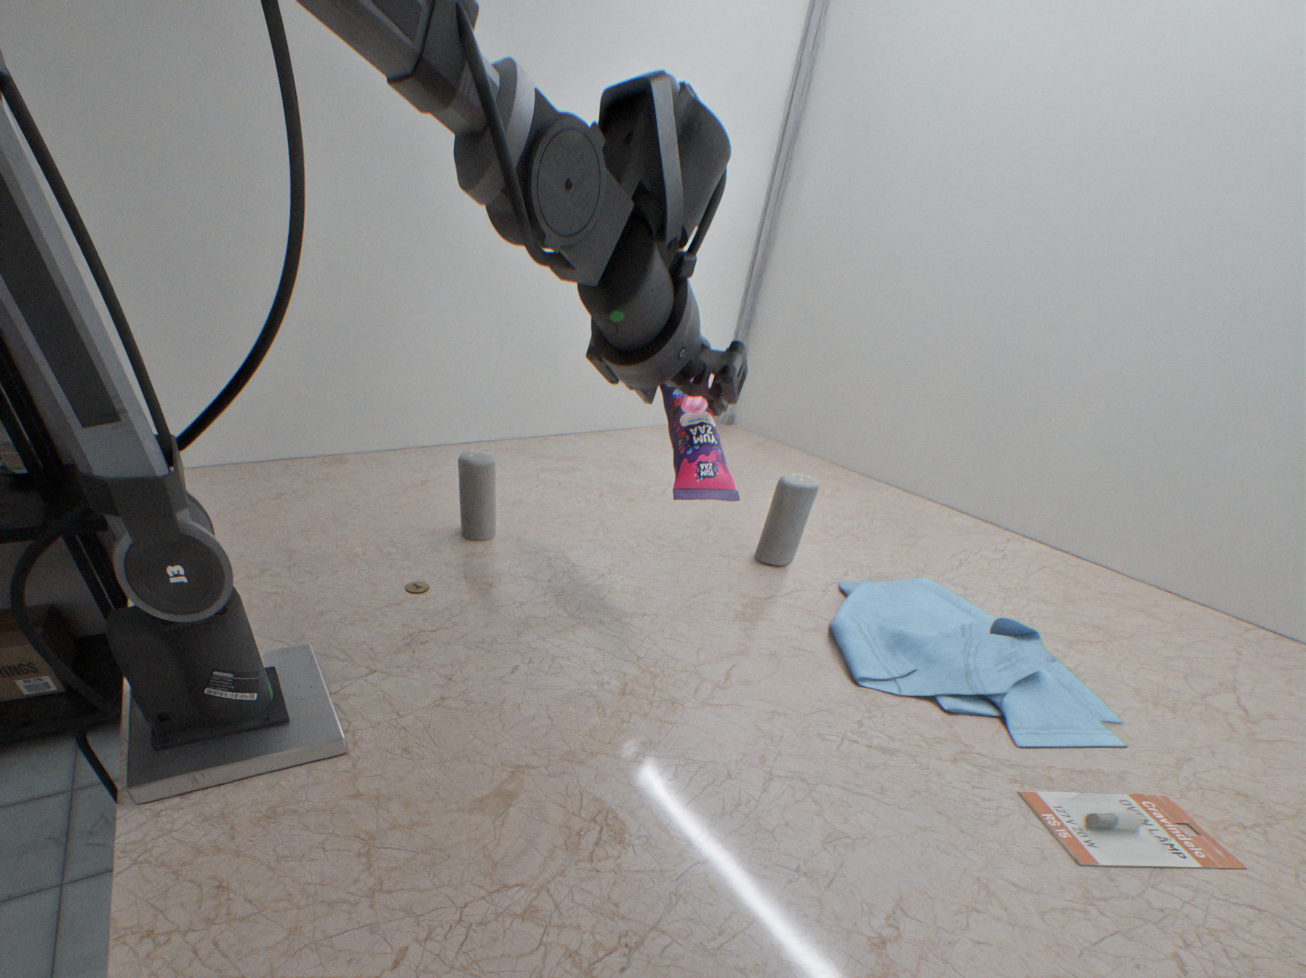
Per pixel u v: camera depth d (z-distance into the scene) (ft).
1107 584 2.315
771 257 3.398
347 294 2.815
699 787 1.417
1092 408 2.333
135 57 2.140
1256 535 2.041
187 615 1.201
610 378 1.810
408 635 1.885
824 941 1.122
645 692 1.696
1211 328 2.008
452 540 2.441
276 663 1.652
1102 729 1.617
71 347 0.917
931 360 2.800
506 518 2.635
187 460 2.984
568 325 3.288
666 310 1.364
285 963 1.057
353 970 1.051
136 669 1.275
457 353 3.159
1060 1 2.118
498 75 0.977
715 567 2.324
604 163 1.094
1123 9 1.993
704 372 1.658
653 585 2.194
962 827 1.347
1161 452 2.194
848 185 2.922
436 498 2.793
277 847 1.248
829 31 2.814
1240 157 1.862
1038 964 1.099
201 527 1.127
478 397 3.341
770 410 3.683
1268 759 1.557
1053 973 1.087
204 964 1.051
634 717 1.609
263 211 2.523
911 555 2.466
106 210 2.346
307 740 1.418
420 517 2.614
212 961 1.056
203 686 1.344
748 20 2.757
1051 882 1.240
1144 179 2.053
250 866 1.210
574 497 2.857
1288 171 1.791
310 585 2.114
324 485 2.878
